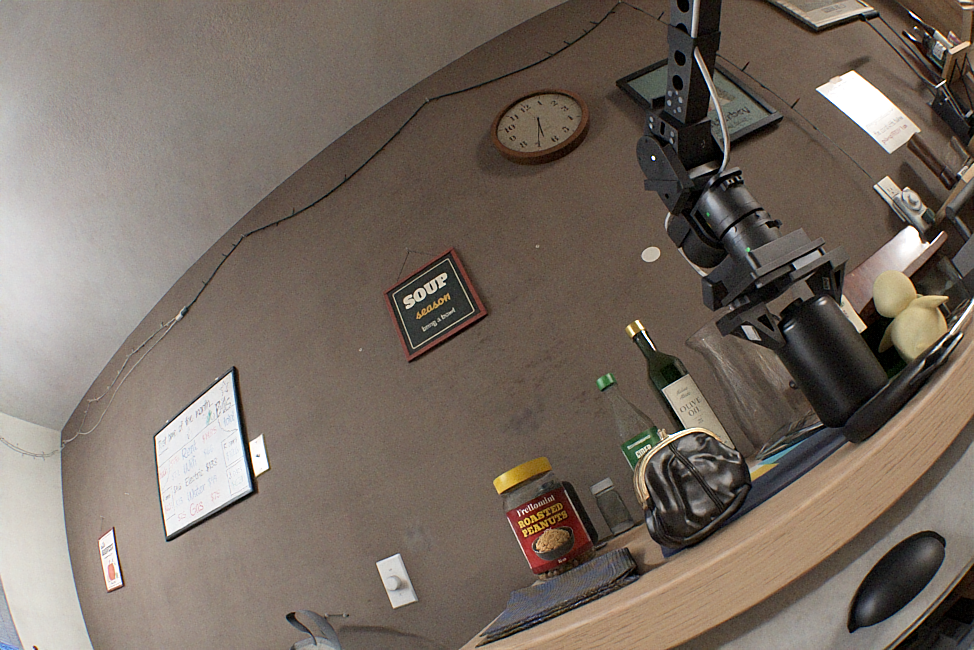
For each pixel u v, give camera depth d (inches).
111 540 48.74
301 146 54.25
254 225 56.47
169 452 47.52
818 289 13.42
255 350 46.83
